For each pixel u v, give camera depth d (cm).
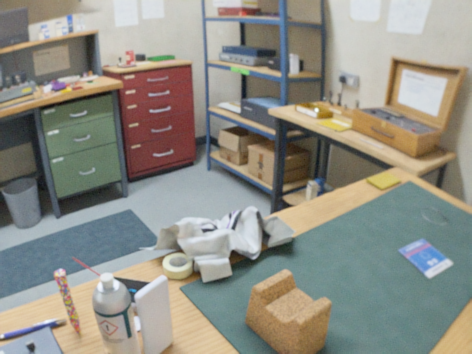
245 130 305.5
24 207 246.6
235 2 225.4
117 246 231.4
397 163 135.7
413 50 151.2
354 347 51.4
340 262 69.3
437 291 58.5
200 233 69.7
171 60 287.7
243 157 284.9
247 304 61.9
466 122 140.1
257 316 54.4
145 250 227.2
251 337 55.7
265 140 286.8
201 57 330.6
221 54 260.0
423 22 141.4
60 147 240.0
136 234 241.6
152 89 274.7
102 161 260.7
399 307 56.9
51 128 230.4
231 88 317.3
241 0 219.8
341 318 56.9
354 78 193.7
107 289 46.4
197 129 368.7
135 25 284.9
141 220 256.2
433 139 141.4
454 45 134.1
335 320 56.7
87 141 247.8
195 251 69.4
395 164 136.9
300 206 89.3
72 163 250.0
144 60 291.1
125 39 287.8
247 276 68.0
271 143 267.9
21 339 50.4
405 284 61.6
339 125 171.1
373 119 153.7
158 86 275.8
